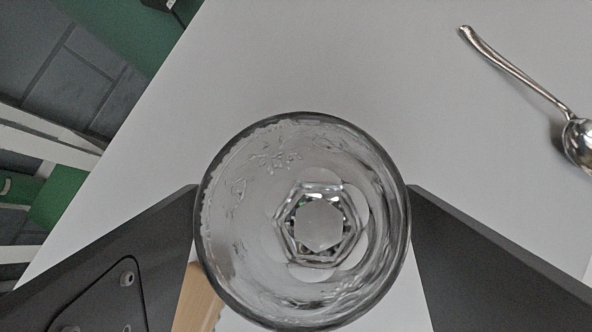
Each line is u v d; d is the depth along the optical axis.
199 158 0.220
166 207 0.080
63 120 0.877
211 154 0.219
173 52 0.253
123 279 0.059
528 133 0.174
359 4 0.224
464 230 0.065
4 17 0.665
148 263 0.071
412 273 0.169
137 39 0.536
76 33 0.808
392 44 0.209
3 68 0.702
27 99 0.772
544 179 0.166
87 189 0.236
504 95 0.183
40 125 0.781
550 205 0.163
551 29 0.187
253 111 0.220
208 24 0.252
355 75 0.209
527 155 0.172
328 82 0.213
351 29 0.220
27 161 0.838
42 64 0.768
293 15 0.235
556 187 0.164
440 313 0.076
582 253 0.154
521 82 0.175
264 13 0.242
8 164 0.799
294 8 0.236
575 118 0.160
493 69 0.189
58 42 0.780
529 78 0.173
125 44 0.550
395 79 0.202
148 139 0.236
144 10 0.487
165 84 0.246
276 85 0.222
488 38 0.194
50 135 0.862
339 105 0.206
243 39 0.240
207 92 0.234
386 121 0.196
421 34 0.206
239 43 0.240
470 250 0.063
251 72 0.230
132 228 0.064
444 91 0.192
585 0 0.187
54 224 0.676
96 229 0.225
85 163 0.614
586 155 0.163
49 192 0.702
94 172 0.239
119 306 0.059
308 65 0.220
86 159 0.612
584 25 0.183
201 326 0.161
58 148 0.550
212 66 0.240
